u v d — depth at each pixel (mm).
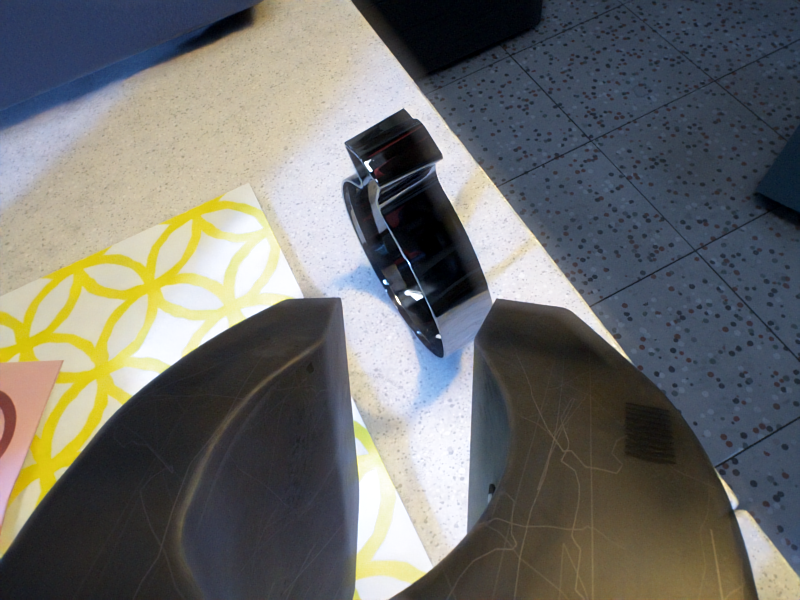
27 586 53
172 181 319
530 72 1654
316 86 342
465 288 194
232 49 368
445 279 189
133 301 282
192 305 277
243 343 96
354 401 245
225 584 71
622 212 1391
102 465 66
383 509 222
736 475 1082
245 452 78
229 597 73
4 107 343
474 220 283
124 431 71
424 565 211
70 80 349
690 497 60
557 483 62
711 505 59
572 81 1618
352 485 133
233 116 338
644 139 1490
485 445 92
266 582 89
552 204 1426
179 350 266
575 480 62
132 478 64
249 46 368
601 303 1283
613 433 70
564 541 55
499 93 1629
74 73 346
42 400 258
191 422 73
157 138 337
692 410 1149
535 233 1391
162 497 61
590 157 1482
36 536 58
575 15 1748
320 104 335
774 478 1072
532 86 1627
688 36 1650
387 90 334
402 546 215
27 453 251
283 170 313
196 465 66
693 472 63
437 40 1581
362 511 222
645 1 1742
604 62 1639
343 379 122
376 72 342
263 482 85
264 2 388
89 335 276
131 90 361
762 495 1061
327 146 318
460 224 186
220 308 275
